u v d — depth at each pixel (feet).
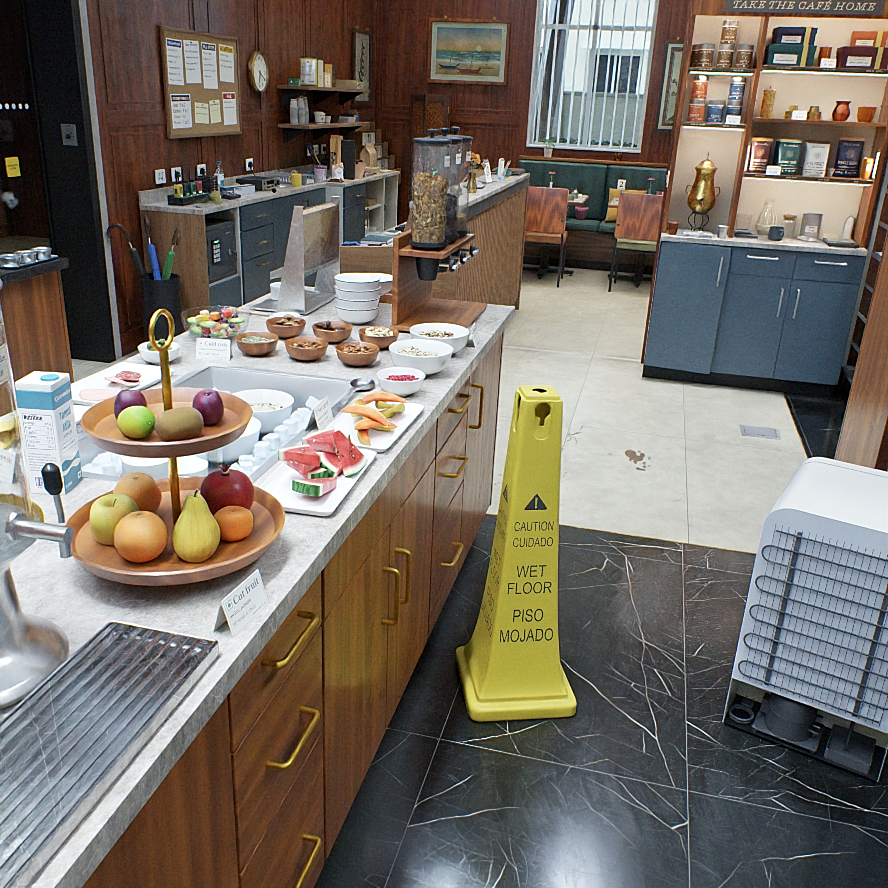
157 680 3.595
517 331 21.214
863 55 15.330
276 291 10.008
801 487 7.429
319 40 25.610
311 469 5.377
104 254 16.800
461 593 9.894
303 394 7.578
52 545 4.626
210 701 3.586
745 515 12.114
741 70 15.781
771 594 7.332
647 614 9.650
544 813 6.891
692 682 8.542
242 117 21.562
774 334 16.910
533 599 7.702
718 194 16.885
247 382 7.672
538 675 7.921
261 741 4.489
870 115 15.908
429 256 8.697
